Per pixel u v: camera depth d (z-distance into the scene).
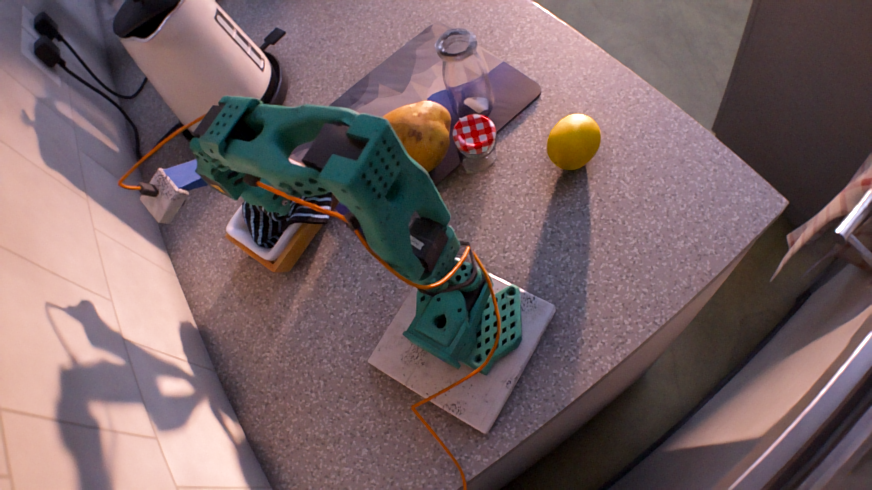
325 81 0.706
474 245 0.545
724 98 1.287
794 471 0.334
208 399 0.492
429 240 0.394
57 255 0.396
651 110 0.563
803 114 1.051
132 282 0.502
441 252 0.417
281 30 0.721
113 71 0.883
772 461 0.352
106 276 0.459
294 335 0.549
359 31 0.736
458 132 0.540
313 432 0.497
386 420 0.487
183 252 0.638
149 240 0.611
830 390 0.360
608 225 0.518
